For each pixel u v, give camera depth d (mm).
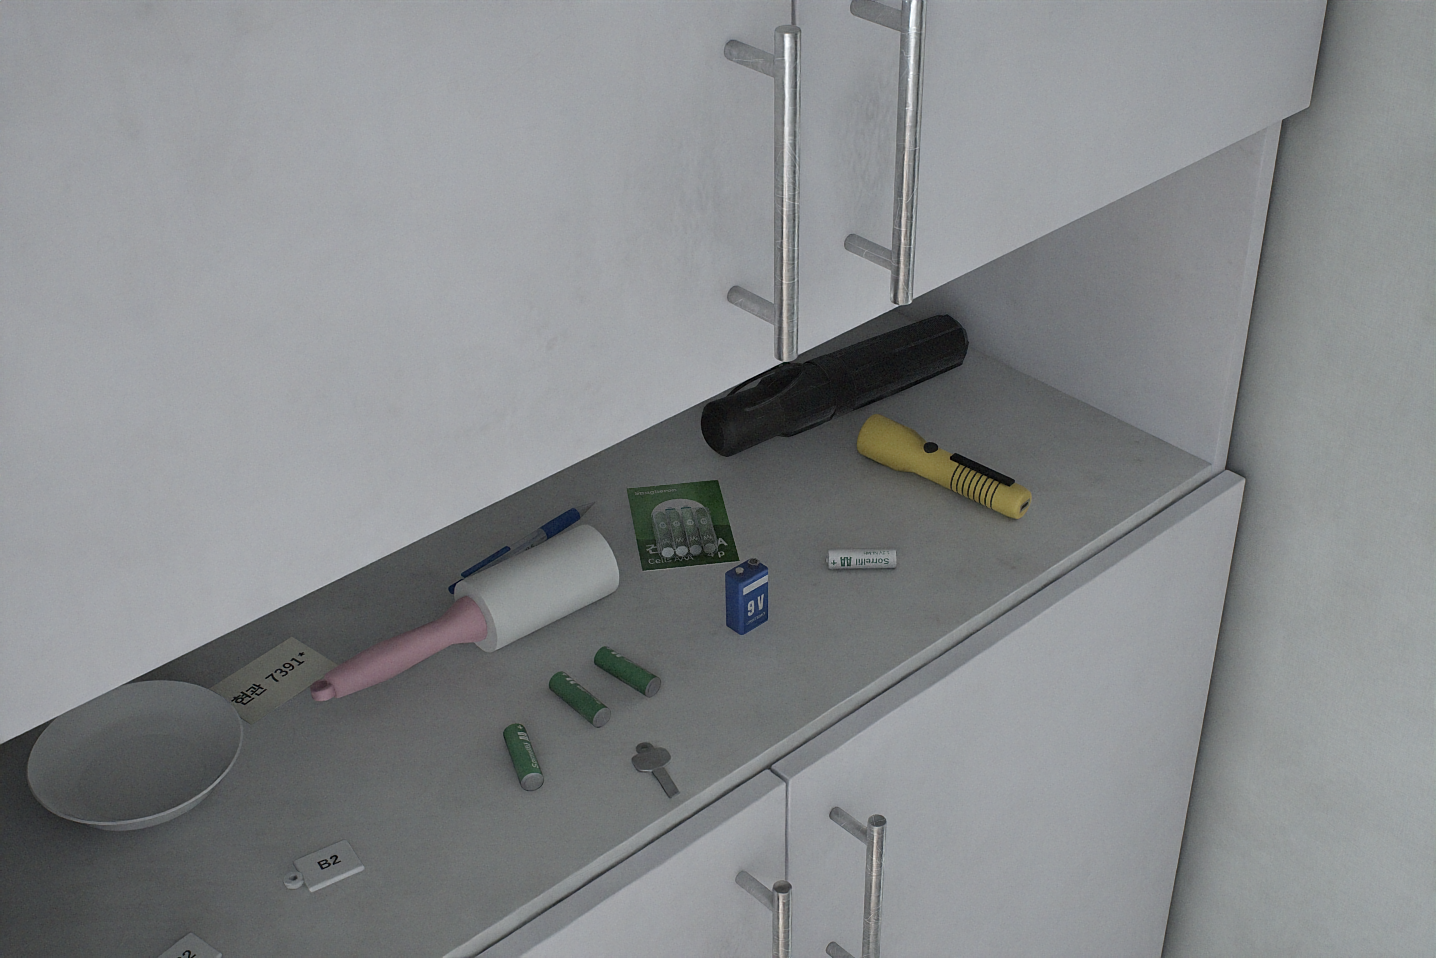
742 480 1412
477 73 766
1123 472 1414
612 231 856
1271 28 1177
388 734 1181
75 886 1075
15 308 668
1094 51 1056
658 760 1154
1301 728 1498
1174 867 1656
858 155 952
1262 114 1213
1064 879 1503
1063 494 1390
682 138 862
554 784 1141
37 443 697
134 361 711
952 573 1312
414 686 1219
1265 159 1281
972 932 1427
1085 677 1377
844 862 1246
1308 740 1497
